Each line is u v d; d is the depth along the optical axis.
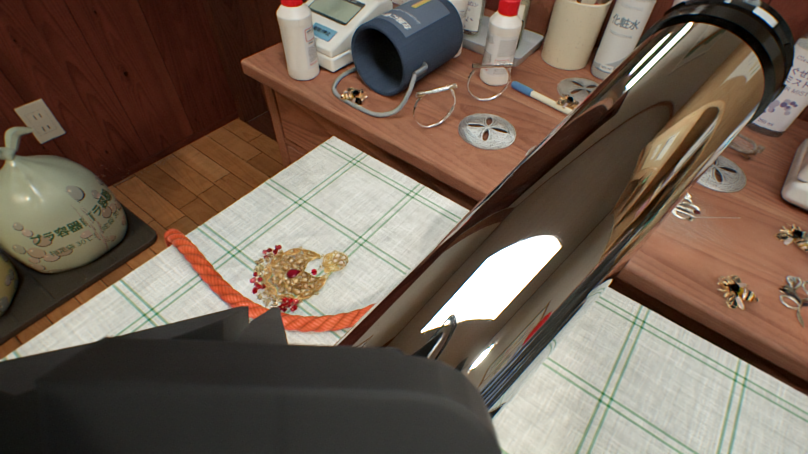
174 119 1.565
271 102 0.705
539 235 0.114
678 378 0.307
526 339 0.110
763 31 0.136
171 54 1.443
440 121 0.562
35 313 1.163
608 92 0.138
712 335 0.441
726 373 0.312
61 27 1.171
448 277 0.114
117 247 1.319
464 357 0.105
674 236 0.459
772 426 0.289
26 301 1.184
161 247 1.335
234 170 1.579
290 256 0.353
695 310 0.409
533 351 0.112
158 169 1.560
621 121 0.127
